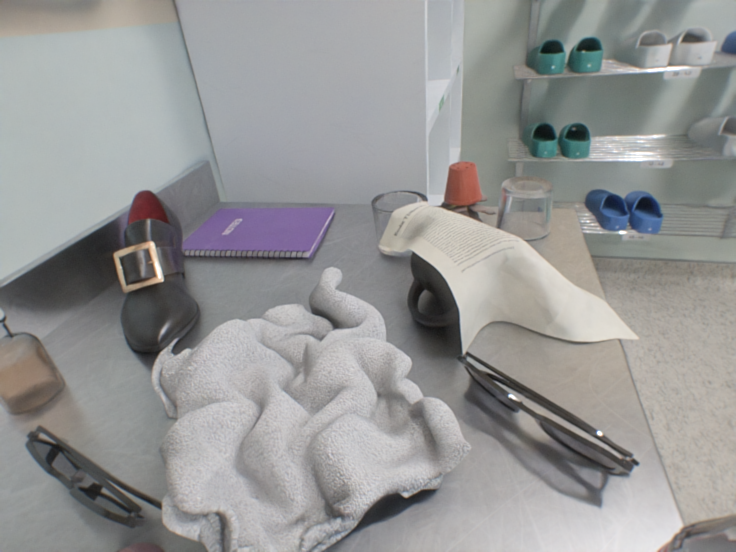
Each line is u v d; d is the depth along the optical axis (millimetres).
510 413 359
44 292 506
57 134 529
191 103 763
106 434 378
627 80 1633
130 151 639
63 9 529
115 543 298
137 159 652
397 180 764
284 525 279
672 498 290
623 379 378
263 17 678
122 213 609
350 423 297
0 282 465
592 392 369
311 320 422
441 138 1139
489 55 1705
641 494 294
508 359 411
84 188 569
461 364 380
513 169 1912
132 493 303
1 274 478
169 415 369
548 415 353
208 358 344
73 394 424
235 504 277
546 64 1425
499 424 351
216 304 535
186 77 746
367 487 263
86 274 558
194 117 773
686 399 1431
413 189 765
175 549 291
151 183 683
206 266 619
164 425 381
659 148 1563
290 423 313
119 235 605
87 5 559
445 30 1006
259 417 330
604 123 1727
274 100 745
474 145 1901
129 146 636
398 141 727
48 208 524
